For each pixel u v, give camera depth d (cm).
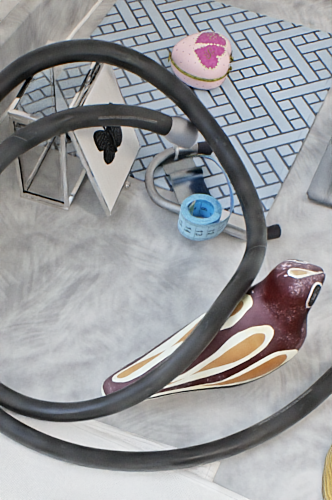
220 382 42.5
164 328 47.8
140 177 54.6
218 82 58.5
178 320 48.1
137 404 44.7
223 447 41.5
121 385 43.4
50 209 53.2
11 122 46.8
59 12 59.8
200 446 41.5
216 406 44.7
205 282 49.8
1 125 57.8
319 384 43.9
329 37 63.2
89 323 47.9
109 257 50.9
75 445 41.4
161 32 63.6
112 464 40.8
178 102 48.1
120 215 53.0
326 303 48.9
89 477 41.9
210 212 50.1
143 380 39.8
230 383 42.7
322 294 49.3
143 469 41.0
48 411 41.6
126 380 43.4
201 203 50.0
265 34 63.4
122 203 53.6
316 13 65.3
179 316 48.3
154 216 52.9
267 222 52.7
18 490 41.3
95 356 46.6
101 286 49.6
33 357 46.5
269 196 53.6
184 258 50.9
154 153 56.0
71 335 47.4
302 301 38.3
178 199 53.3
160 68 47.2
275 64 61.4
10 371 45.9
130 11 65.0
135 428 43.8
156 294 49.2
